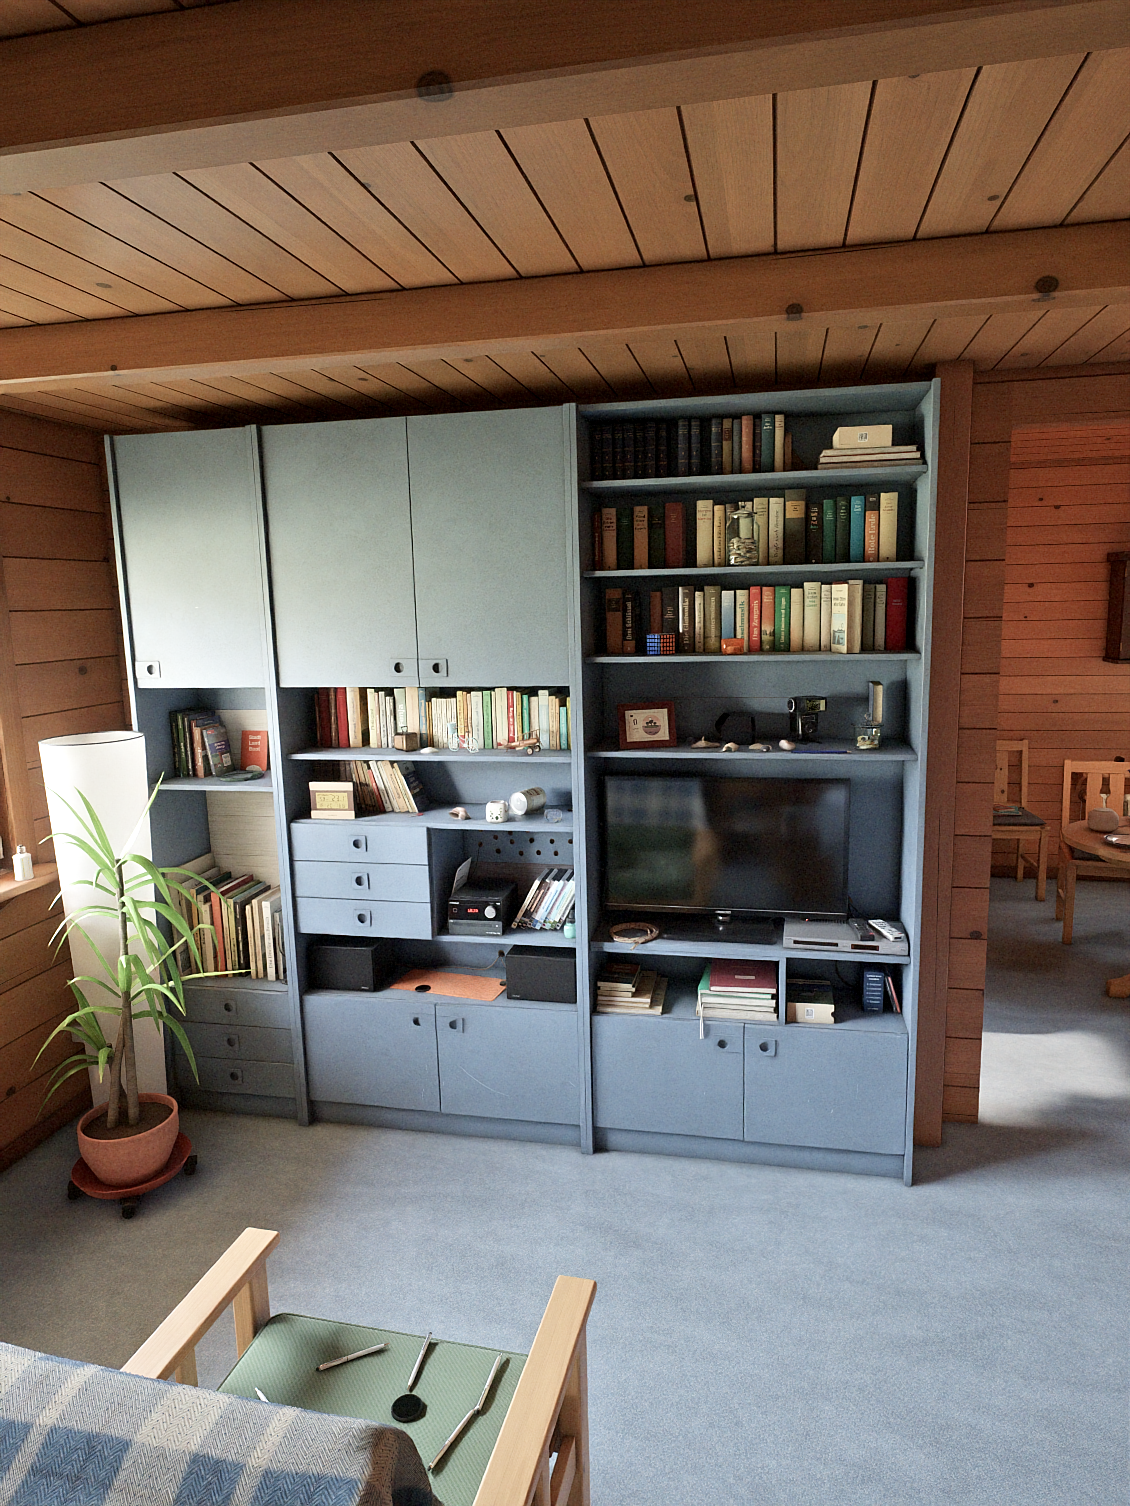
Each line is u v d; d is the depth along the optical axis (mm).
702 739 2934
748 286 1831
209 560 3045
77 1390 1095
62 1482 1006
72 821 2926
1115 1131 3153
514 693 3085
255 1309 1841
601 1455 2008
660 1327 2356
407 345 1986
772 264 1816
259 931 3362
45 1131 3250
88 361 2140
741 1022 2952
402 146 1357
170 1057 3374
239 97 1029
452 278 1917
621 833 3091
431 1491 1071
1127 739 5684
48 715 3260
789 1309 2405
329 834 3116
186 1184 2987
